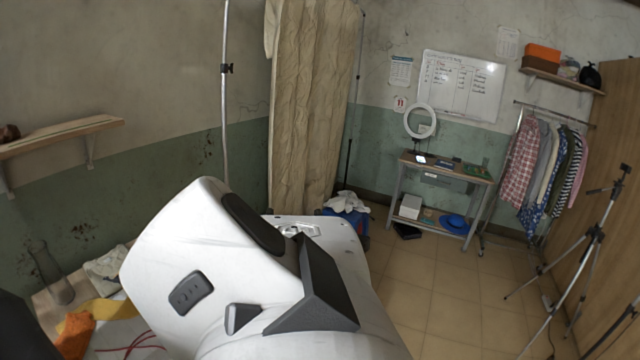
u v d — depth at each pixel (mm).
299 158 1467
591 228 868
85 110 590
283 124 1274
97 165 670
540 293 1479
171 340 76
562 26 1413
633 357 451
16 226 416
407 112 2264
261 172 1590
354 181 2924
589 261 1174
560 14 1381
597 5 1128
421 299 1555
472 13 1807
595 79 1254
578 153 1331
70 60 495
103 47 580
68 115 540
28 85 397
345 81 1796
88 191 652
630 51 1073
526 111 1849
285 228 190
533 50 1508
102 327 450
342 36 1601
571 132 1397
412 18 2080
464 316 1386
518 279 1669
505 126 1990
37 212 484
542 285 1559
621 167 716
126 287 80
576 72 1341
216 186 90
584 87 1339
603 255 1031
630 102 922
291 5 1028
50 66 443
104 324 461
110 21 567
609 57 1233
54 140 404
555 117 1714
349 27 1600
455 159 2209
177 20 792
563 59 1514
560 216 1805
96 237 697
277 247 85
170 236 79
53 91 475
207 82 1029
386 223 2478
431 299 1551
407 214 2288
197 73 965
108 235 743
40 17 360
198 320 75
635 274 672
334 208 1781
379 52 2340
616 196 728
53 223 539
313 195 1797
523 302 1426
